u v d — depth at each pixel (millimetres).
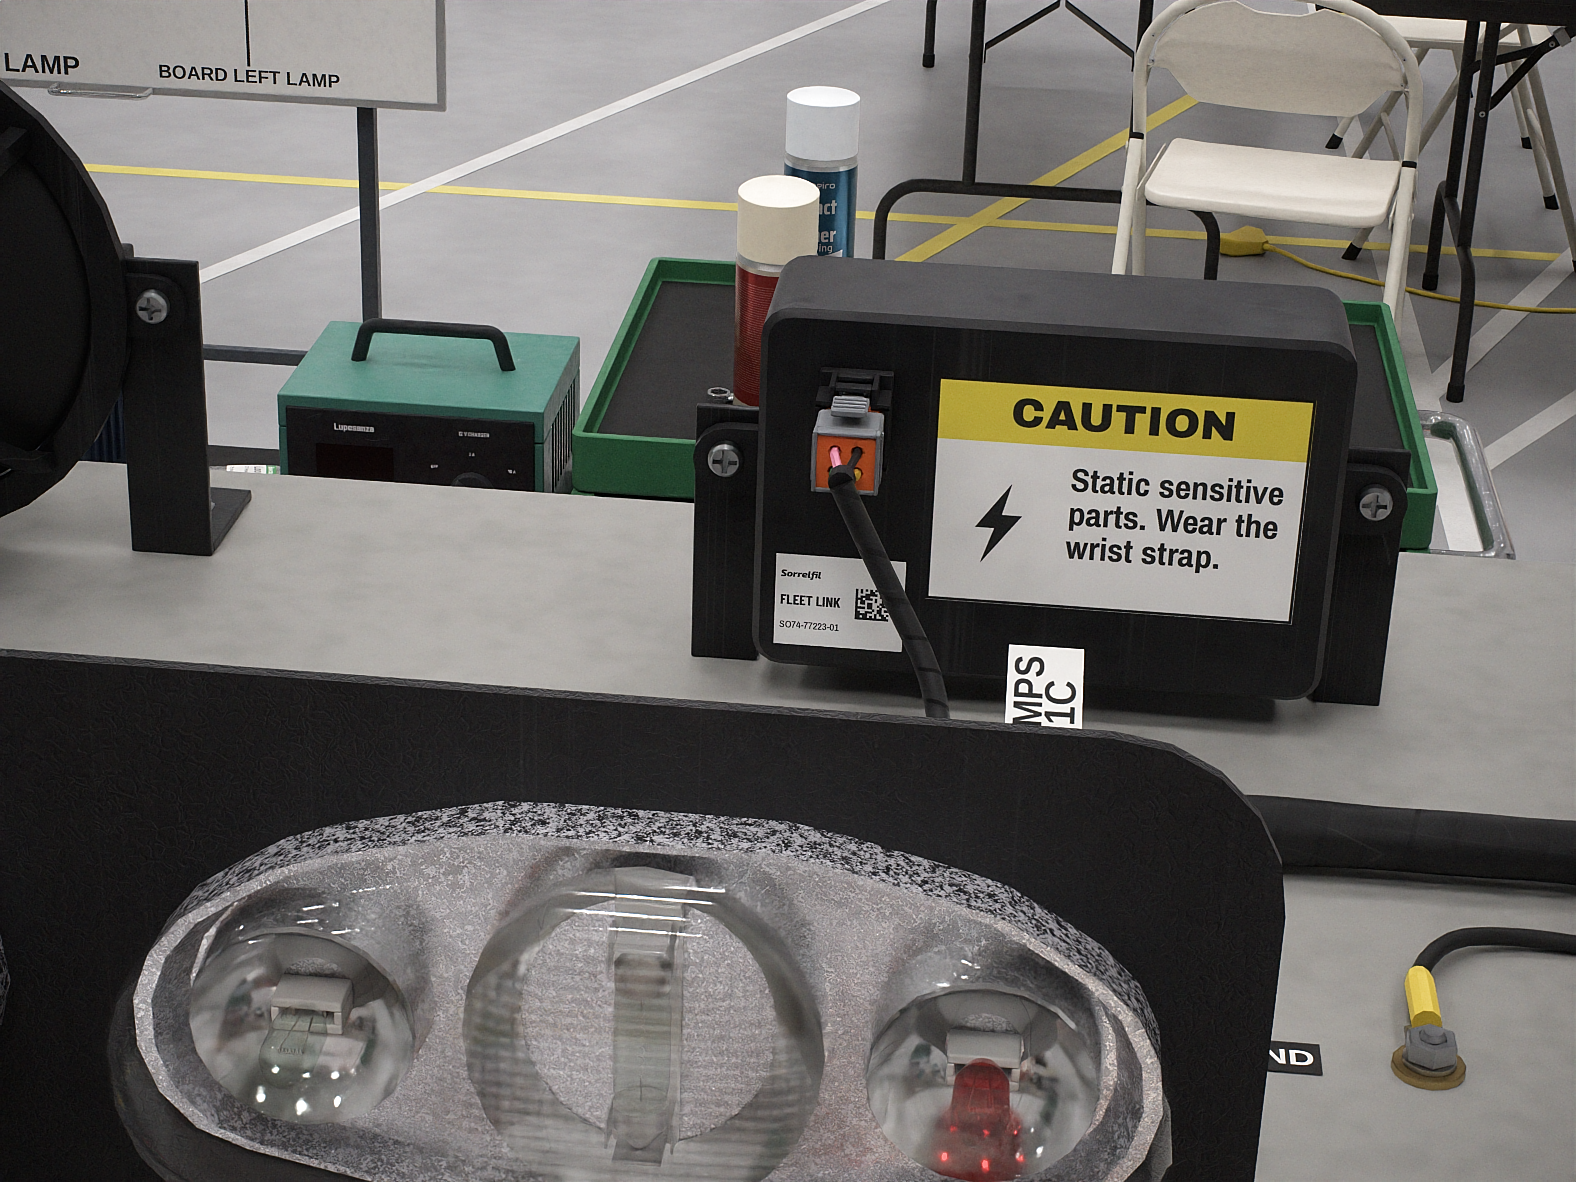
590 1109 538
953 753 504
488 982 524
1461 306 5122
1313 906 704
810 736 505
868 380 745
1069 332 742
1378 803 752
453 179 6206
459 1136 543
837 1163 537
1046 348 744
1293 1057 644
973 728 502
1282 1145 614
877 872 504
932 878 508
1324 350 737
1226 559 762
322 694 512
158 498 861
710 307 2691
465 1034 526
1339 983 673
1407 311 5626
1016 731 501
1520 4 4866
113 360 839
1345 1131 620
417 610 838
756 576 779
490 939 517
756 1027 527
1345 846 708
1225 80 4662
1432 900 708
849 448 727
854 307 749
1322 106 4657
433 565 867
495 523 896
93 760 522
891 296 758
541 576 862
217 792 522
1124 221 4795
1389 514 773
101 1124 554
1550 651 837
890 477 762
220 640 817
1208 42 4615
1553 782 765
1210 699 803
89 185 820
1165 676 777
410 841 509
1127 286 771
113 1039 546
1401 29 5812
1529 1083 638
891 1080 521
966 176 5476
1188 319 749
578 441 2347
